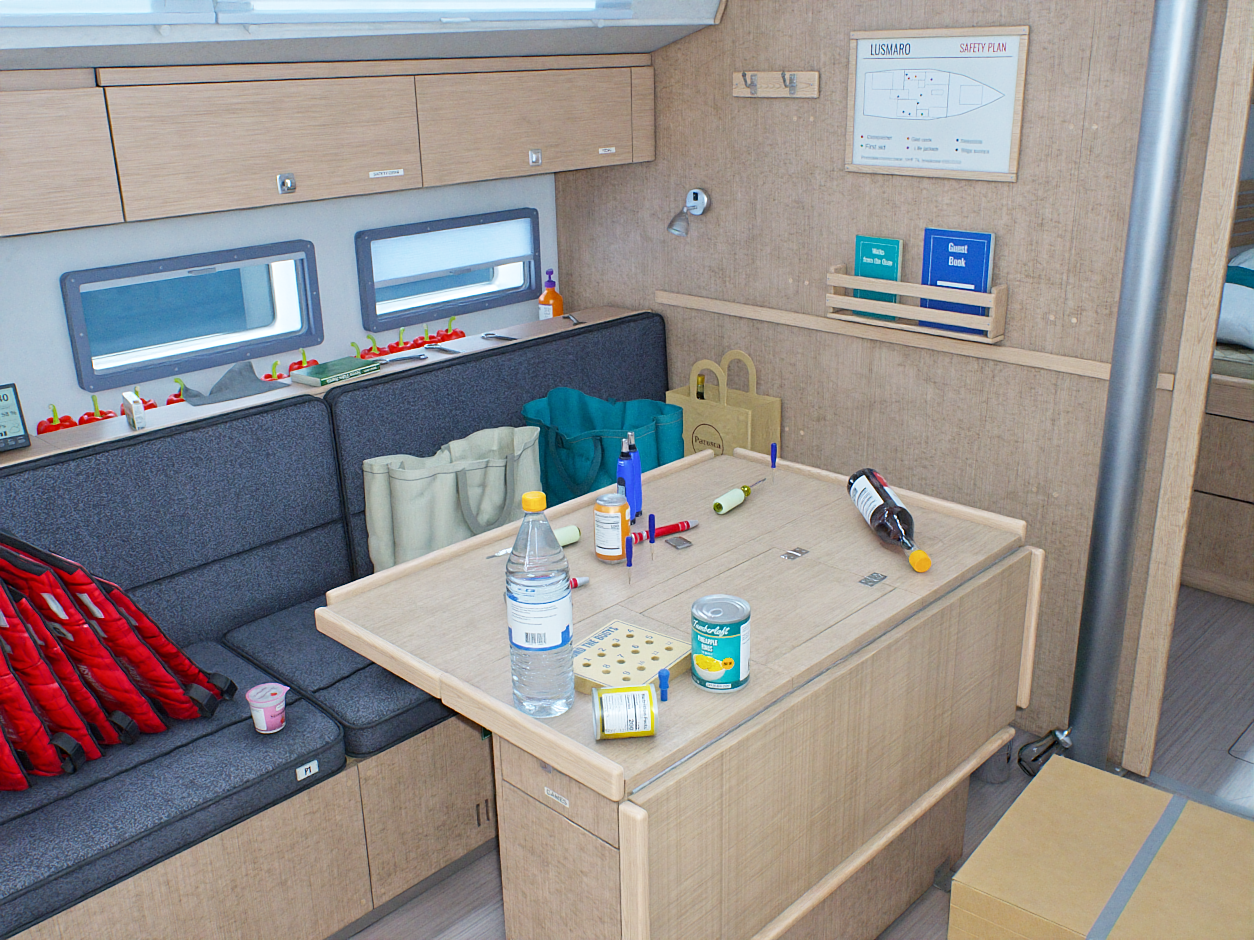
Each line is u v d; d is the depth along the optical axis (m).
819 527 2.247
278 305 3.116
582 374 3.138
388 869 2.283
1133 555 2.497
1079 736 2.639
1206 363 2.342
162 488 2.357
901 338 2.825
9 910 1.737
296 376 2.752
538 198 3.514
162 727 2.088
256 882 2.063
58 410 2.641
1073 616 2.701
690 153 3.148
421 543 2.437
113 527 2.297
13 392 2.311
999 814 2.561
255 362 2.964
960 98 2.572
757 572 2.061
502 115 2.829
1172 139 2.196
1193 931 1.786
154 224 2.705
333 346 3.117
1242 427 3.360
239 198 2.397
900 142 2.701
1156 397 2.442
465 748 2.362
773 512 2.325
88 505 2.256
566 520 2.312
